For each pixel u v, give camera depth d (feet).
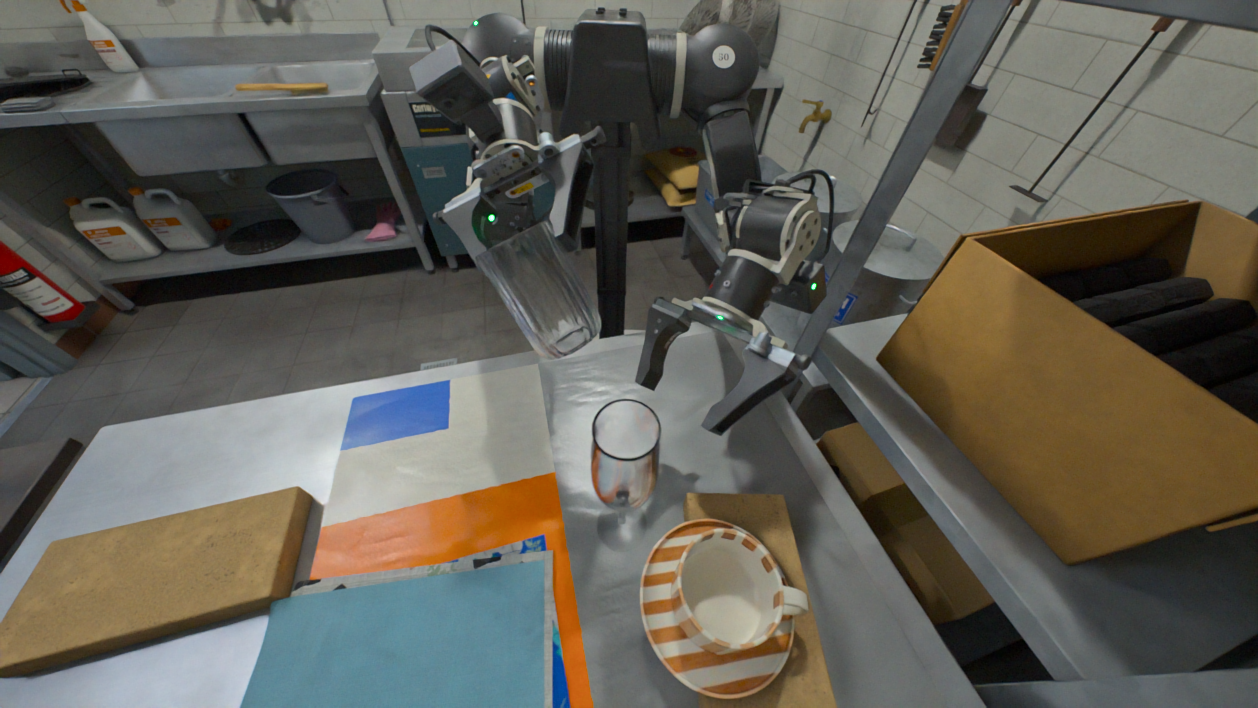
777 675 1.102
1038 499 1.219
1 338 4.647
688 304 1.312
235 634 1.203
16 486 1.571
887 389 1.627
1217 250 1.542
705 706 1.054
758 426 1.783
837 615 1.295
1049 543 1.211
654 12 6.601
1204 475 0.881
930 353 1.480
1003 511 1.291
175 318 5.958
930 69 3.803
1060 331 1.090
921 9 3.979
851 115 5.043
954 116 3.737
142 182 6.339
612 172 2.106
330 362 5.483
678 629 1.154
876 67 4.582
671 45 1.702
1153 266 1.631
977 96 3.461
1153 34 2.475
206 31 5.349
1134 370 0.962
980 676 2.555
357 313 6.171
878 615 1.298
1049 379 1.135
